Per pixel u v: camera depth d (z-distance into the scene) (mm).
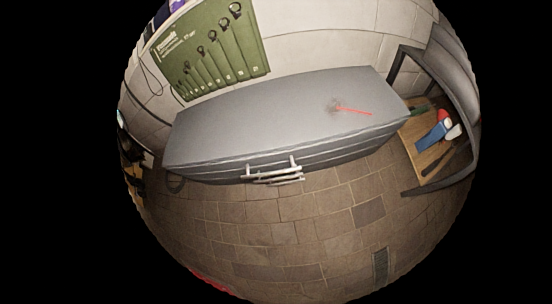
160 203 455
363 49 382
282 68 410
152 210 376
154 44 142
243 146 293
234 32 252
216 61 305
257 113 346
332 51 382
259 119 334
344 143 336
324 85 384
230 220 472
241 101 384
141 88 221
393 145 611
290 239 421
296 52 368
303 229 446
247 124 329
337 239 400
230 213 494
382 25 291
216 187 574
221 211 497
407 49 289
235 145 296
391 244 315
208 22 204
